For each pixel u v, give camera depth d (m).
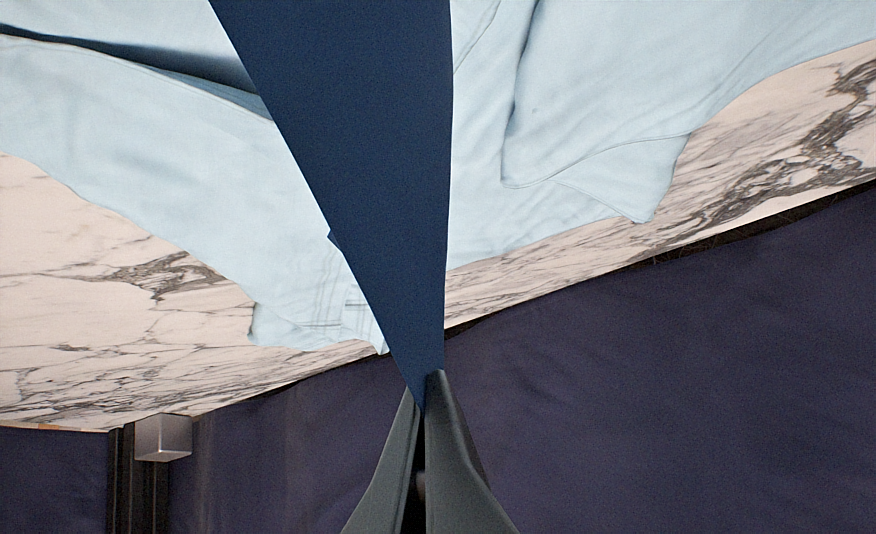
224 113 0.273
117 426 0.725
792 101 0.334
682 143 0.327
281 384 0.657
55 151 0.278
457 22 0.256
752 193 0.415
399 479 0.118
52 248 0.380
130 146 0.292
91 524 0.705
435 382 0.138
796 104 0.336
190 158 0.309
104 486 0.723
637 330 0.488
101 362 0.548
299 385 0.658
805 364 0.439
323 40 0.140
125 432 0.715
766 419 0.441
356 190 0.138
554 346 0.513
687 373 0.469
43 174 0.318
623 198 0.369
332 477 0.609
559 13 0.239
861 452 0.410
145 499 0.709
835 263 0.436
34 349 0.508
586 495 0.477
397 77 0.151
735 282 0.470
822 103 0.338
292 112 0.133
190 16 0.242
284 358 0.590
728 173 0.390
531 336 0.526
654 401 0.471
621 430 0.474
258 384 0.648
